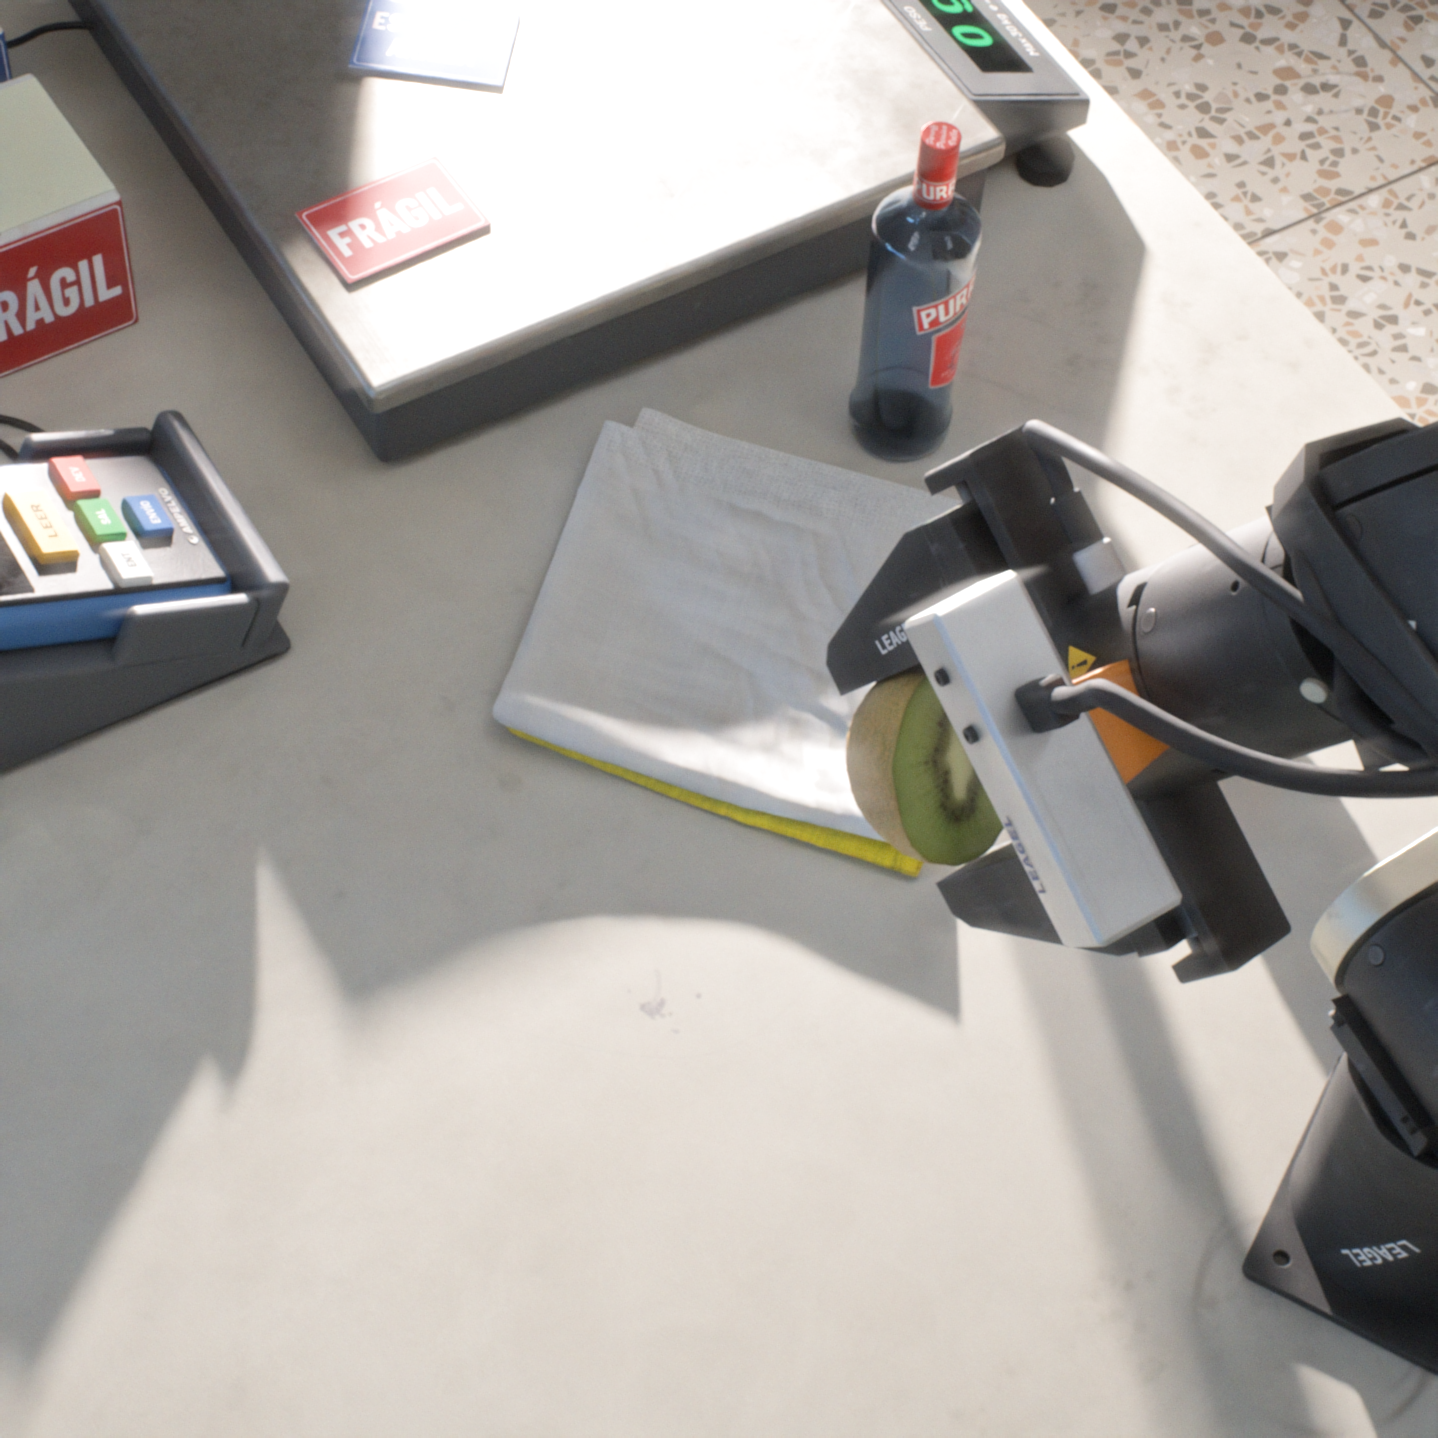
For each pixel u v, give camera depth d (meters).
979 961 1.101
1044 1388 1.008
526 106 1.267
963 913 0.903
